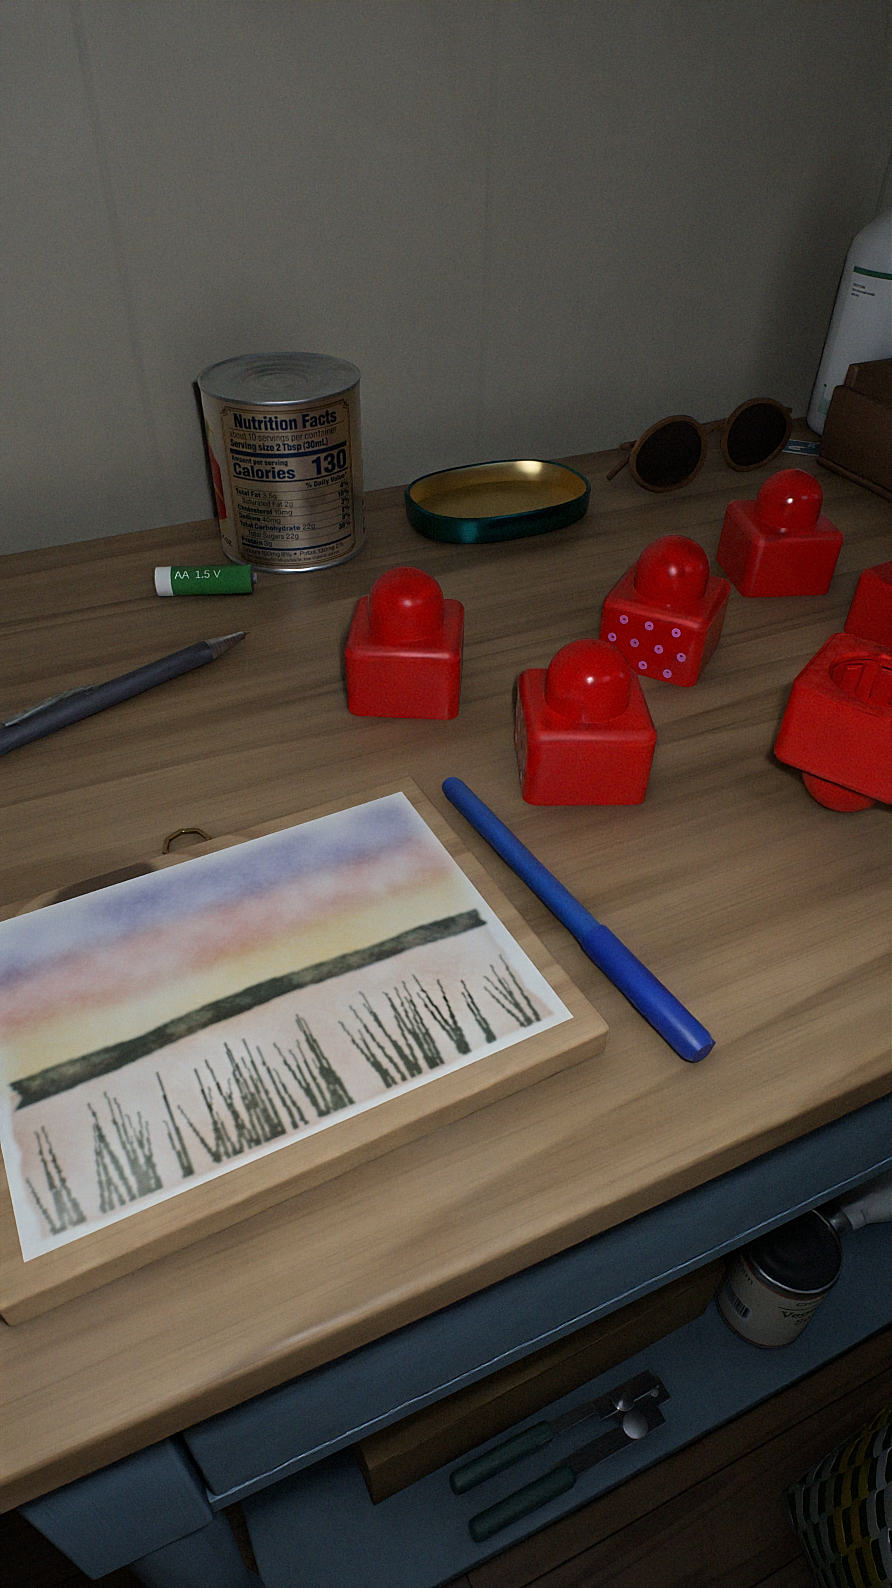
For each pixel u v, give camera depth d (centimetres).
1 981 28.6
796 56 56.4
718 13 53.2
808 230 63.9
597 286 60.1
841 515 57.0
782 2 54.2
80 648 45.0
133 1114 25.3
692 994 30.0
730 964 30.9
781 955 31.2
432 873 32.2
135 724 40.5
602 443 67.3
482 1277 24.3
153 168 46.7
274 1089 25.9
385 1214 24.5
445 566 51.5
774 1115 26.8
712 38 53.8
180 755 38.9
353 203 51.4
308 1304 22.8
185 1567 33.4
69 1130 24.9
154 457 55.1
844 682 35.3
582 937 30.8
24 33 41.6
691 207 59.5
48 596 48.7
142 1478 26.2
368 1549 67.2
